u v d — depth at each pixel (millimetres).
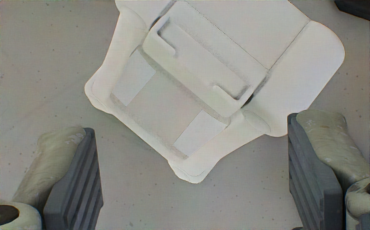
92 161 191
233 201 336
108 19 341
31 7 335
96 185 190
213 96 210
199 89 213
